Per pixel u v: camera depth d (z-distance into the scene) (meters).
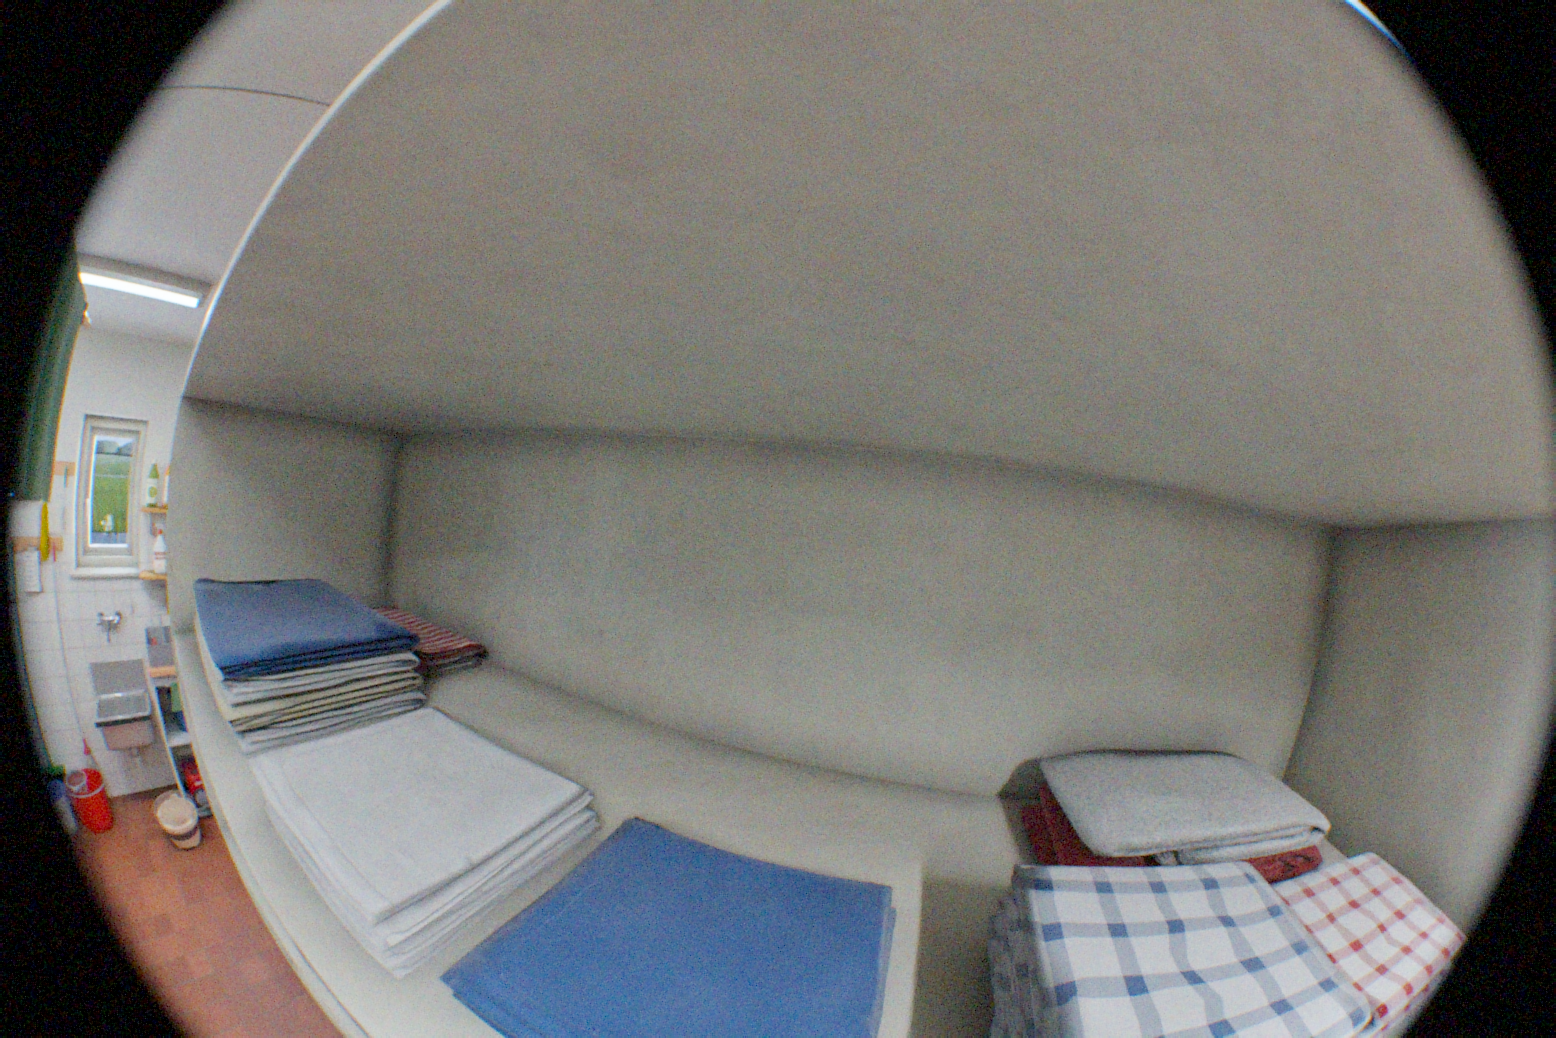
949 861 0.283
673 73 0.055
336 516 0.508
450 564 0.563
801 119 0.068
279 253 0.079
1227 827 0.183
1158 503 0.347
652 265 0.133
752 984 0.154
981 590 0.391
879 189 0.087
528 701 0.454
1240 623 0.319
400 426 0.516
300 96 0.211
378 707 0.319
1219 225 0.059
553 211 0.099
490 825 0.199
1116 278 0.096
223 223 0.372
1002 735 0.383
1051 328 0.135
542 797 0.238
